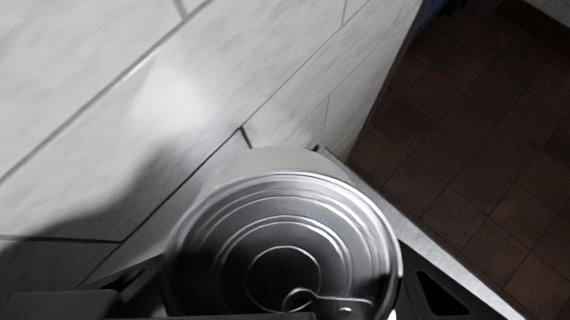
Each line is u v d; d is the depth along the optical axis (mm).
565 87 1481
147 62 112
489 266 1292
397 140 1450
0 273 128
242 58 156
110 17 90
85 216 146
